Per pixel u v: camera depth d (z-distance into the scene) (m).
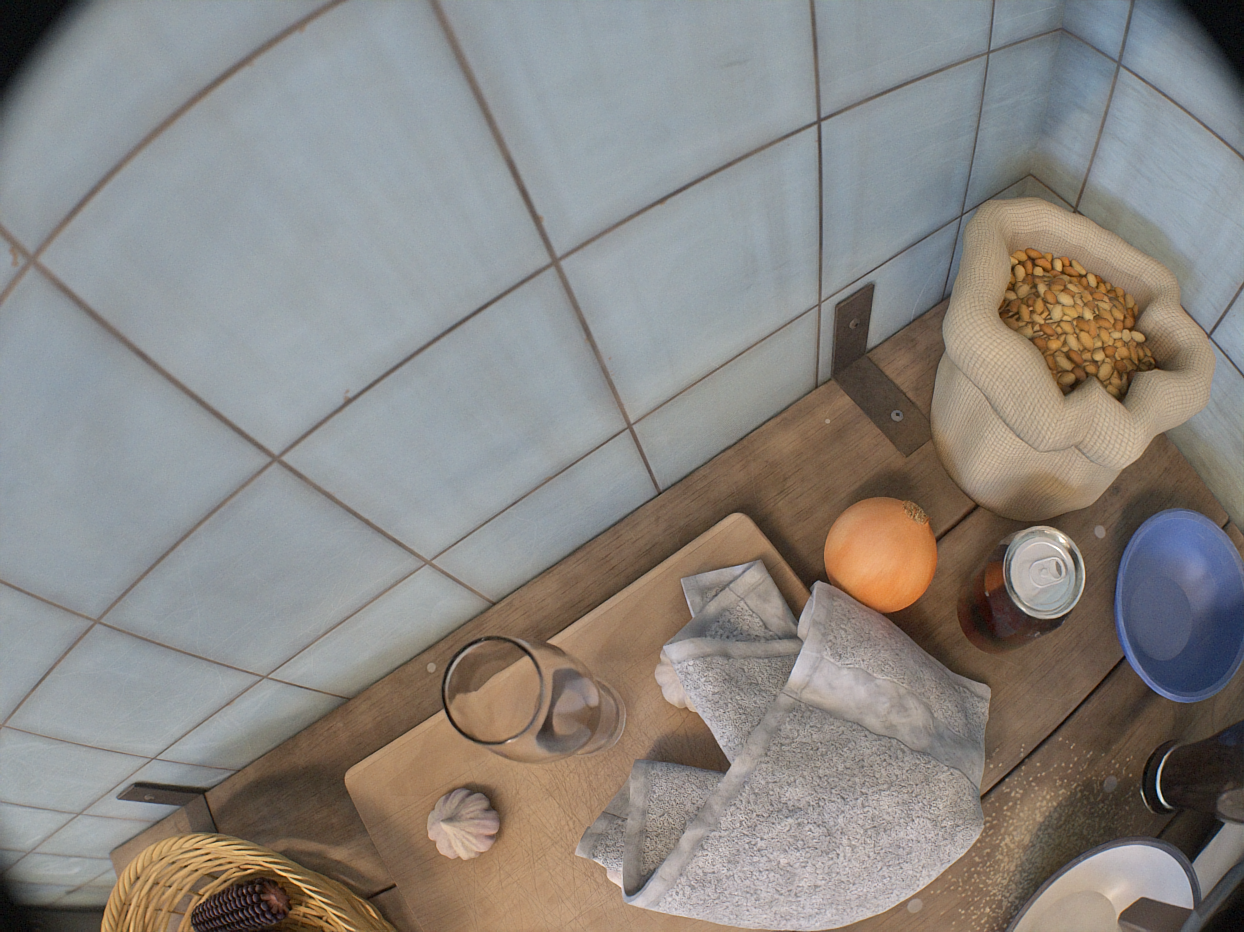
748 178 0.290
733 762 0.331
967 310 0.311
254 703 0.411
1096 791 0.331
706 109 0.244
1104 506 0.408
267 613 0.344
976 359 0.316
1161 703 0.339
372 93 0.170
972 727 0.353
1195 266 0.315
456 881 0.386
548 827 0.392
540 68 0.194
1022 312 0.327
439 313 0.260
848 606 0.371
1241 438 0.344
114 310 0.167
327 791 0.452
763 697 0.354
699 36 0.211
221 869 0.404
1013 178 0.417
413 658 0.485
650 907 0.297
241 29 0.127
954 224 0.425
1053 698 0.368
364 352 0.252
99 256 0.150
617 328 0.329
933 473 0.453
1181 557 0.363
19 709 0.255
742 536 0.445
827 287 0.403
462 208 0.226
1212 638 0.331
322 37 0.144
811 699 0.346
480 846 0.377
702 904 0.293
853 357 0.491
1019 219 0.332
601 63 0.204
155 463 0.224
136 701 0.325
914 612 0.418
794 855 0.287
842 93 0.270
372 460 0.304
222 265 0.184
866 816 0.288
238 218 0.175
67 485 0.198
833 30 0.234
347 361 0.251
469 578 0.443
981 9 0.254
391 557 0.374
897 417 0.471
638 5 0.189
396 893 0.409
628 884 0.314
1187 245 0.312
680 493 0.491
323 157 0.178
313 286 0.214
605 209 0.263
